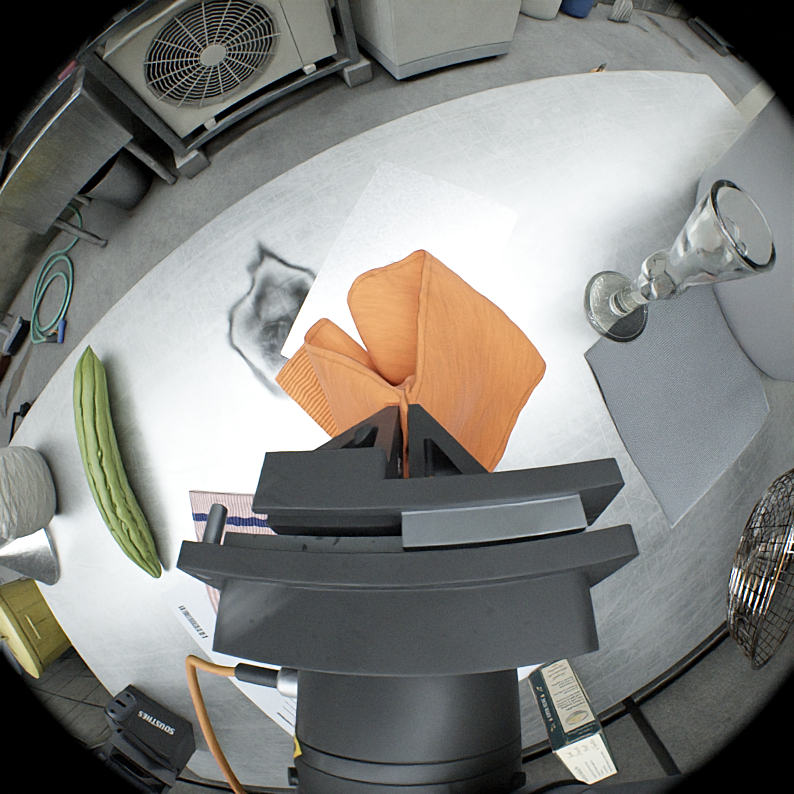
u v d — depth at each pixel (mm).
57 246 1065
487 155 206
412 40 763
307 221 211
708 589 202
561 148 203
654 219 201
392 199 207
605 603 207
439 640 55
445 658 52
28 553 193
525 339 195
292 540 76
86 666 777
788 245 102
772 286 130
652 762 122
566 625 53
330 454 83
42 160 459
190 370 215
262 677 74
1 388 1098
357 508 72
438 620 57
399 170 207
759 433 199
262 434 213
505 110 204
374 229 208
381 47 842
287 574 63
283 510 74
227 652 53
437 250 207
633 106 199
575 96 201
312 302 210
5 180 386
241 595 63
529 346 196
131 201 999
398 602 61
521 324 207
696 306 200
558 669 194
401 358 189
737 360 198
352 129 1005
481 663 50
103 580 223
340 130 1006
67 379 221
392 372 189
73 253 1059
